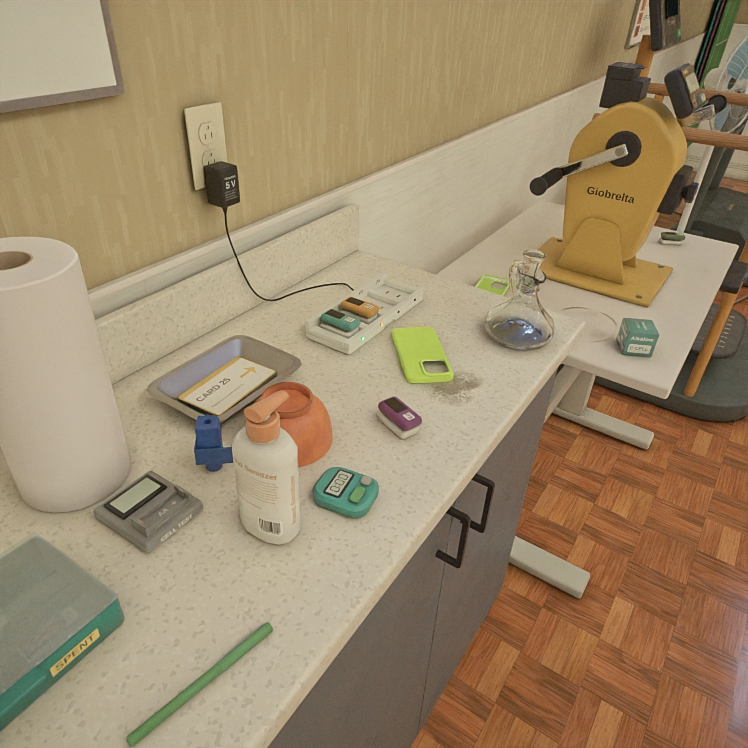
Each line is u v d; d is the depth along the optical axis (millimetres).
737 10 4232
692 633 1617
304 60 1052
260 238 1101
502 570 1480
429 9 1313
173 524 673
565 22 1977
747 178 4906
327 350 995
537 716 1423
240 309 1069
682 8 3256
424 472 774
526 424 1119
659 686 1496
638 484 2057
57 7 686
